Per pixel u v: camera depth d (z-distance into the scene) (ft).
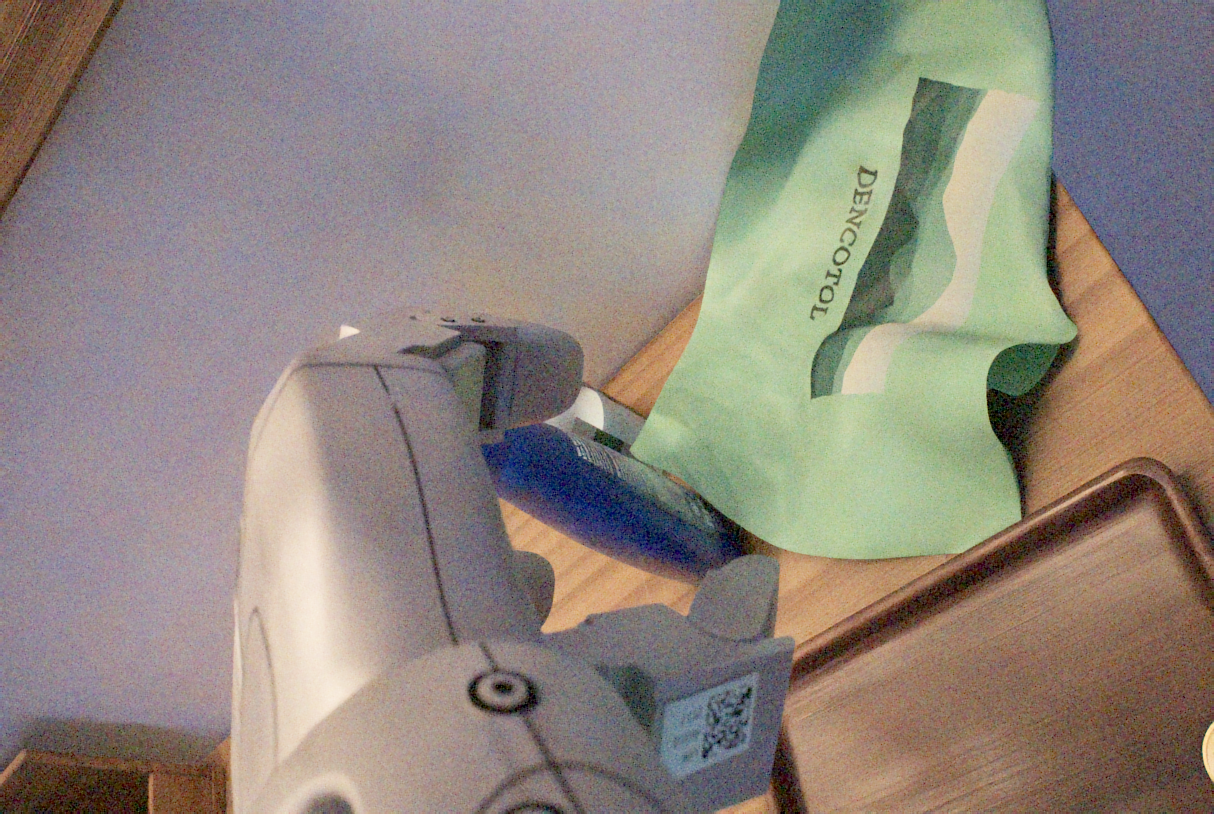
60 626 1.957
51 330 1.420
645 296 1.717
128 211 1.312
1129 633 1.094
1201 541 1.017
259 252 1.420
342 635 0.399
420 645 0.396
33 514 1.695
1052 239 1.298
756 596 0.618
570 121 1.401
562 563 1.787
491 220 1.495
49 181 1.249
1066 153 1.747
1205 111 1.767
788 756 1.342
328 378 0.524
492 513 0.477
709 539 1.406
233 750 0.565
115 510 1.746
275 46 1.200
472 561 0.443
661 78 1.390
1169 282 2.156
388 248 1.480
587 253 1.602
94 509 1.729
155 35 1.150
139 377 1.532
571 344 0.835
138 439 1.632
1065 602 1.149
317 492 0.443
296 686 0.401
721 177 1.560
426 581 0.424
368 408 0.500
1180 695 1.044
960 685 1.209
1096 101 1.670
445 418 0.518
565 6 1.267
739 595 0.615
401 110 1.313
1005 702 1.167
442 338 0.686
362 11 1.198
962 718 1.197
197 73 1.198
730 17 1.347
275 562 0.444
